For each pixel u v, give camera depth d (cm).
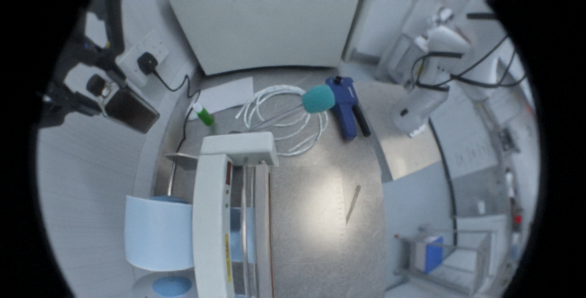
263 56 38.9
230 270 14.8
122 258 11.4
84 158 7.4
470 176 78.4
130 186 18.3
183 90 35.3
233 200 22.4
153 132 25.8
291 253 19.6
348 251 26.3
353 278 23.8
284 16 25.9
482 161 61.2
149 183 24.3
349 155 34.1
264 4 22.0
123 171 16.6
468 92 14.4
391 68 175.2
